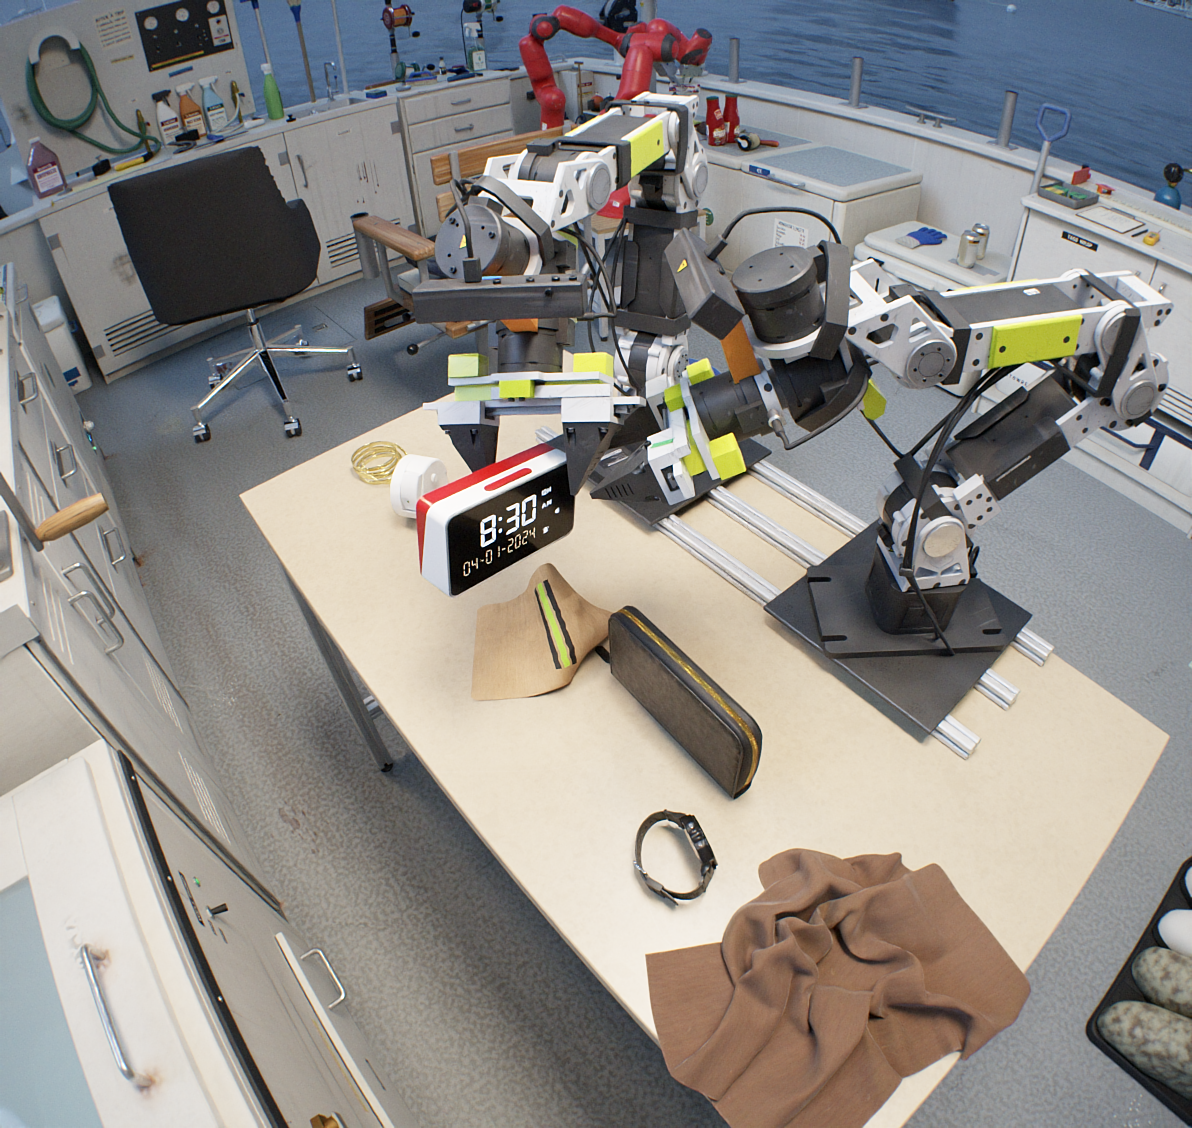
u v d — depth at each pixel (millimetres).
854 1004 509
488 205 529
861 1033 486
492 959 1272
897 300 497
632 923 598
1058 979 1153
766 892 600
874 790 675
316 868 1403
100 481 2052
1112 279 553
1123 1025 1011
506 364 618
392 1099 977
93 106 2495
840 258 497
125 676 1105
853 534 917
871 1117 465
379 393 2694
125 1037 530
